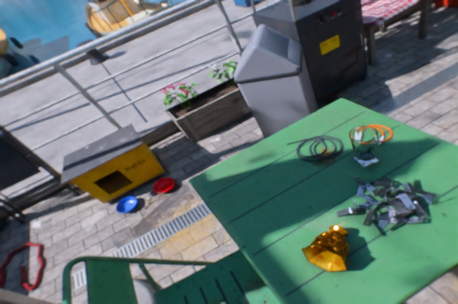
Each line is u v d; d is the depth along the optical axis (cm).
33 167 218.4
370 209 78.8
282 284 73.4
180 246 172.9
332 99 236.7
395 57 255.9
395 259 70.4
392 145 96.4
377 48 275.3
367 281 68.6
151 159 209.8
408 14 305.9
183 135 258.0
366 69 237.9
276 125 208.5
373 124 106.1
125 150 192.9
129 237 188.9
